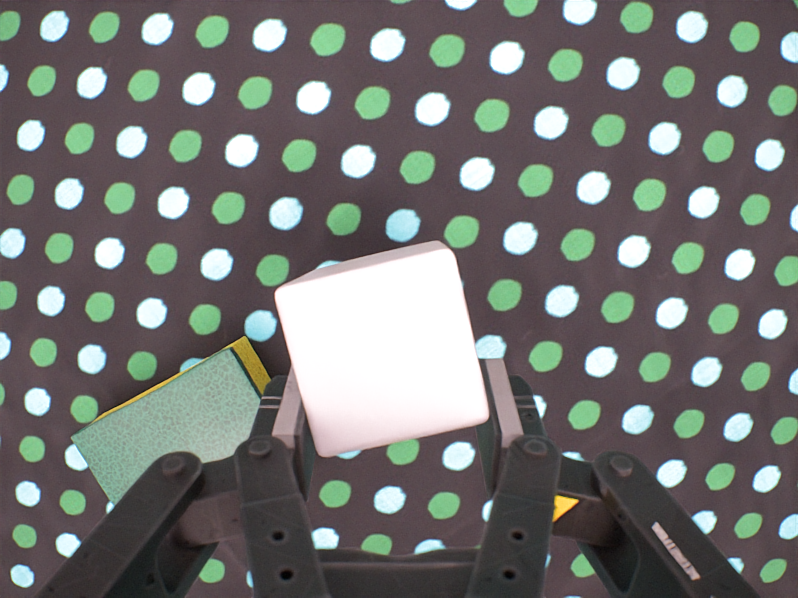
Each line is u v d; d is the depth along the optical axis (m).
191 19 0.228
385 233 0.238
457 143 0.232
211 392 0.223
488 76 0.229
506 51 0.227
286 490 0.122
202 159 0.235
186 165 0.236
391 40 0.228
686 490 0.249
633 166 0.232
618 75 0.227
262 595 0.094
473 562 0.108
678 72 0.226
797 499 0.248
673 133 0.230
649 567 0.109
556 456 0.131
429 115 0.231
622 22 0.224
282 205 0.237
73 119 0.234
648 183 0.232
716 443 0.246
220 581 0.260
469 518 0.252
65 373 0.249
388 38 0.228
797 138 0.228
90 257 0.242
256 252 0.240
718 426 0.245
